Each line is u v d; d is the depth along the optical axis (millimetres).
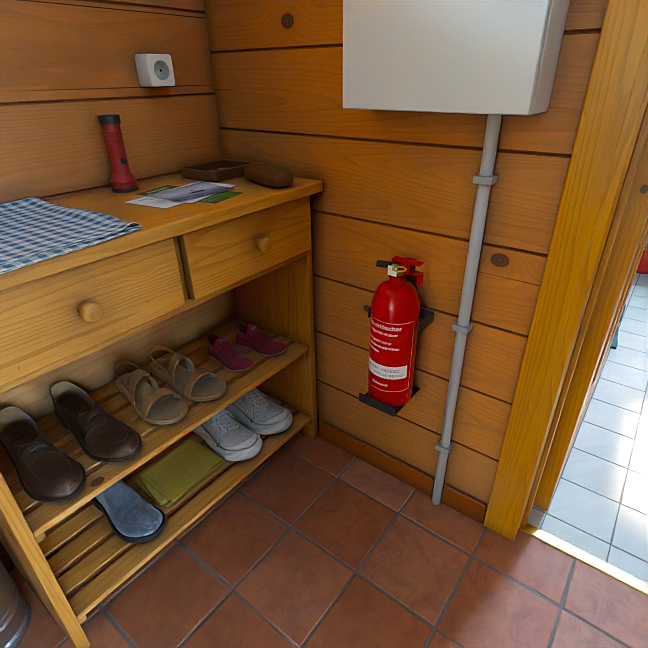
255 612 992
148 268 772
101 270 706
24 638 951
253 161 1173
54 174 917
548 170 765
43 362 675
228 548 1127
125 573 969
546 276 824
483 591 1026
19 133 850
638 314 2178
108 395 1095
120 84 969
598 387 1680
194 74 1100
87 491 840
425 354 1081
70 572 972
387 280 979
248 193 947
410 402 1173
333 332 1245
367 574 1064
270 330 1360
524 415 967
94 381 1111
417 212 945
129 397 1058
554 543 1125
